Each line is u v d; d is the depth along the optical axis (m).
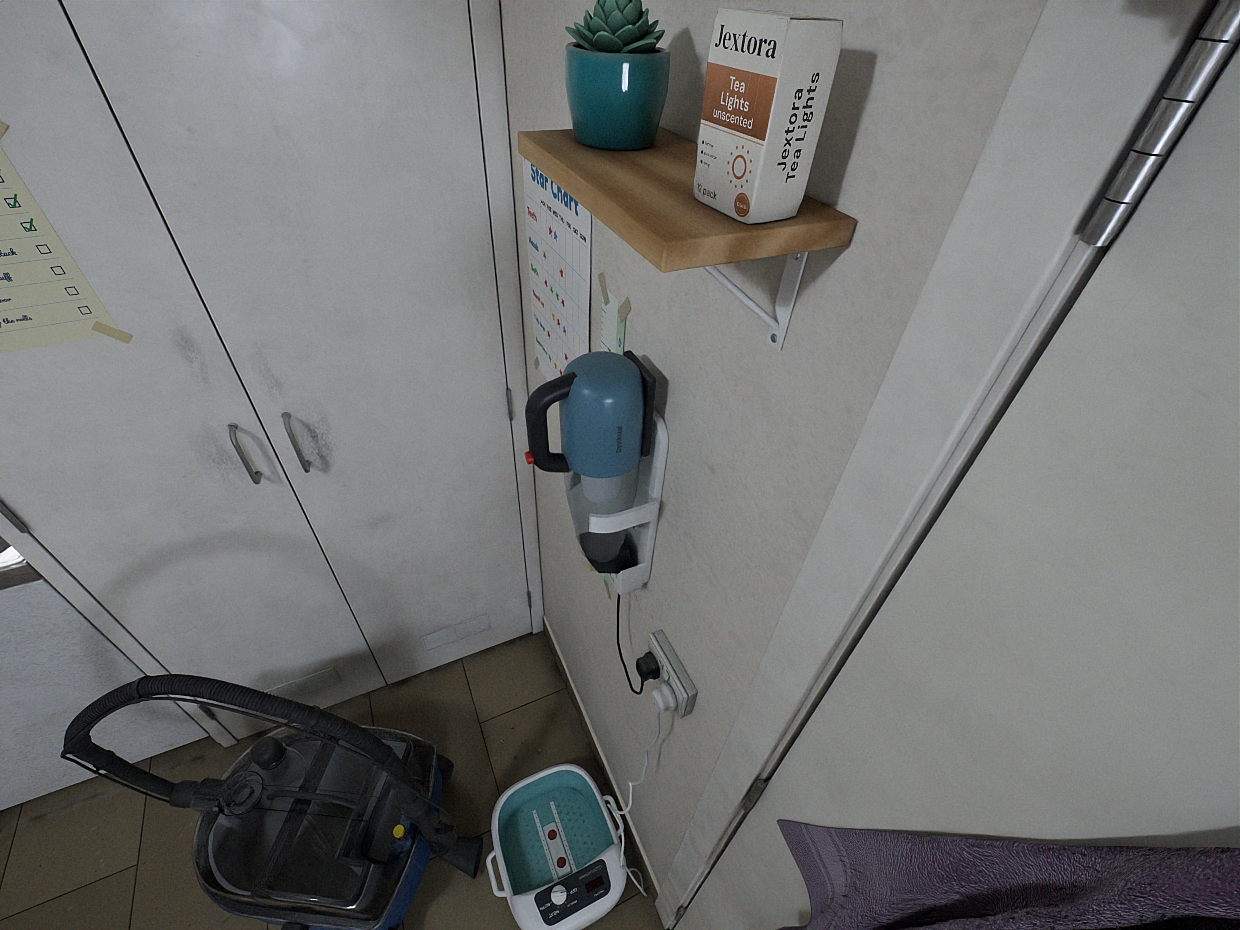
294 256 0.945
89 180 0.778
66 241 0.808
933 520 0.382
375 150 0.900
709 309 0.546
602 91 0.421
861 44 0.329
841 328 0.399
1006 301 0.280
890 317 0.359
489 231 1.058
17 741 1.330
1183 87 0.204
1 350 0.853
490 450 1.396
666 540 0.791
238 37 0.753
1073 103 0.235
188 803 1.279
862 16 0.324
